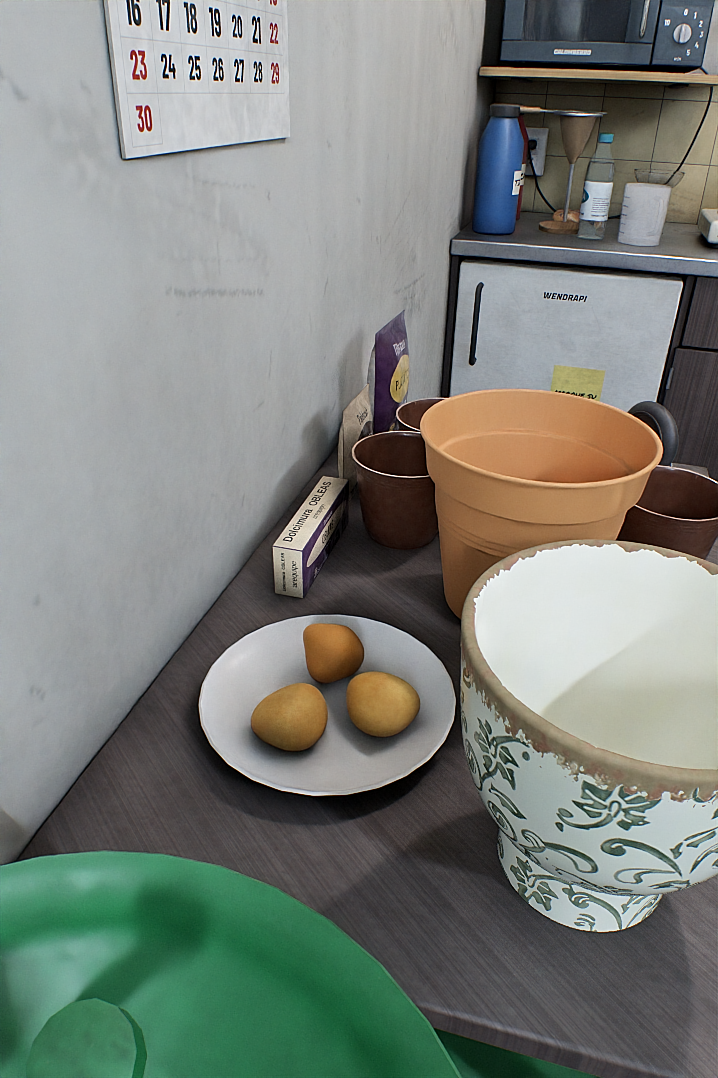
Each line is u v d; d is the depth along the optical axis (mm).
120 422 531
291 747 553
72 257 449
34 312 425
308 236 825
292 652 664
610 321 1667
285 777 540
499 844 492
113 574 556
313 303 878
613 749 508
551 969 430
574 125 1665
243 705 607
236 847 500
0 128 375
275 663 652
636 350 1683
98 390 499
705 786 313
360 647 628
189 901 282
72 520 496
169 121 515
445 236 1611
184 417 622
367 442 839
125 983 282
